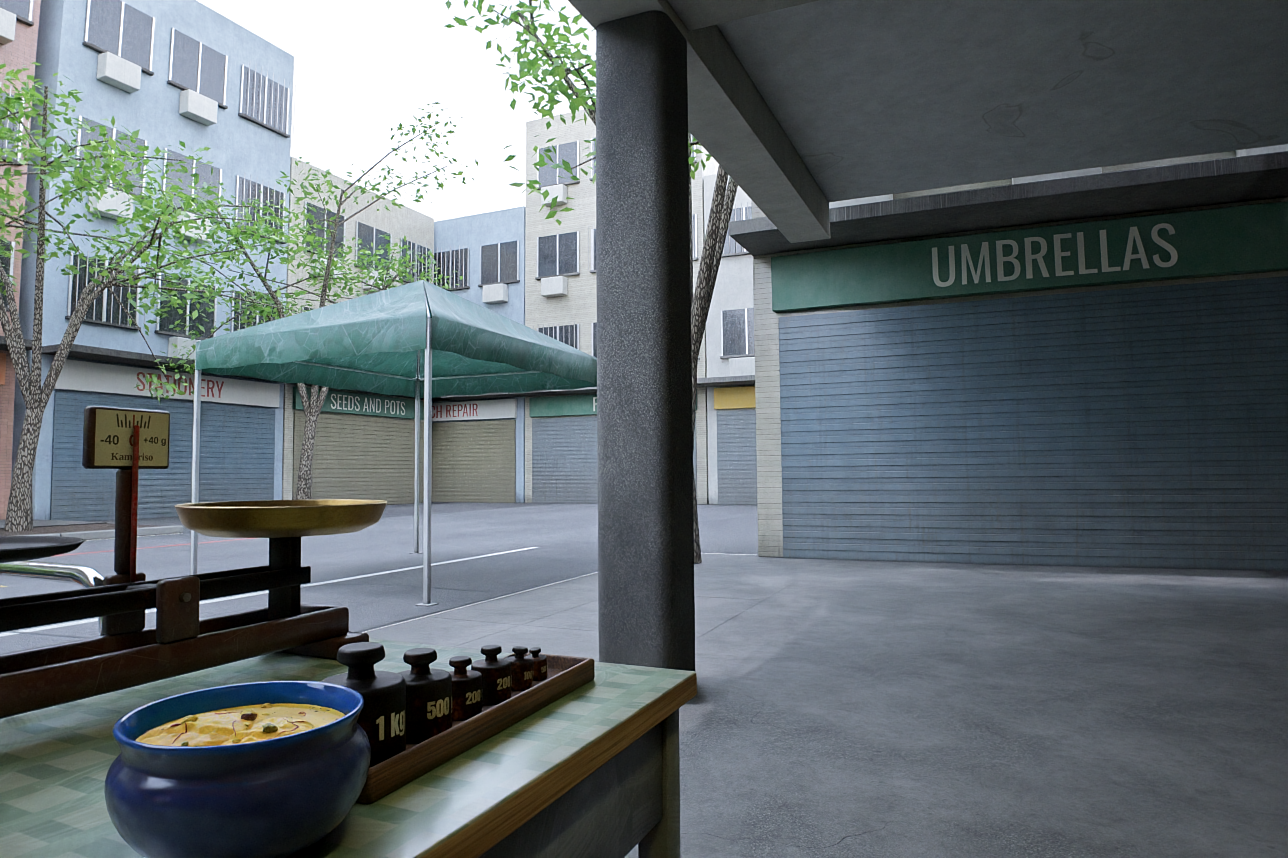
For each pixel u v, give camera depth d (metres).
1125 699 3.230
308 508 0.754
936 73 4.719
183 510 0.757
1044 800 2.263
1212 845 1.943
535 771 0.511
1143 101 5.049
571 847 0.574
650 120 3.462
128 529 0.710
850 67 4.653
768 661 4.034
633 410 3.415
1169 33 4.229
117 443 0.703
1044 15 4.084
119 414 0.706
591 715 0.630
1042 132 5.552
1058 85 4.852
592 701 0.669
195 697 0.439
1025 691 3.394
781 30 4.252
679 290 3.535
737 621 5.125
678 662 3.371
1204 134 5.543
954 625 4.875
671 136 3.513
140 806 0.346
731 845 2.035
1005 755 2.636
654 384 3.385
